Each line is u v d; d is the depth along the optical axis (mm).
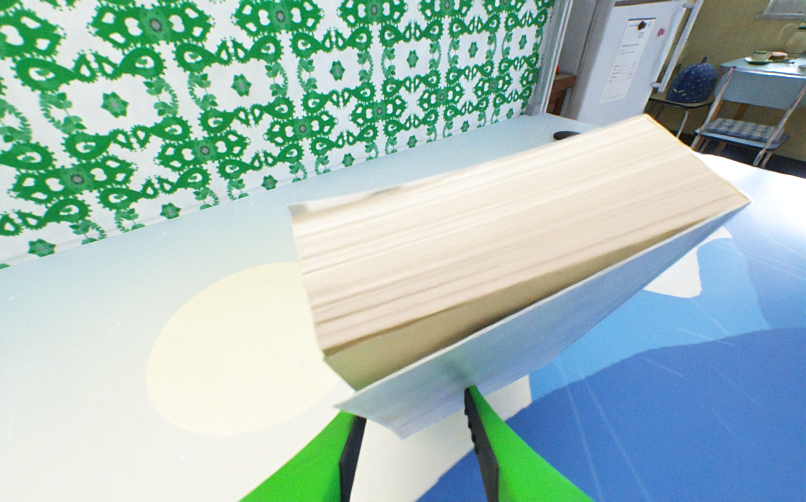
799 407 287
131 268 461
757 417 282
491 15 720
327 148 658
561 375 317
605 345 342
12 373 336
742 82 1778
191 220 555
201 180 557
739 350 333
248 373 329
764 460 257
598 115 1452
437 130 796
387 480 254
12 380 330
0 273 461
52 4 378
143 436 284
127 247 500
